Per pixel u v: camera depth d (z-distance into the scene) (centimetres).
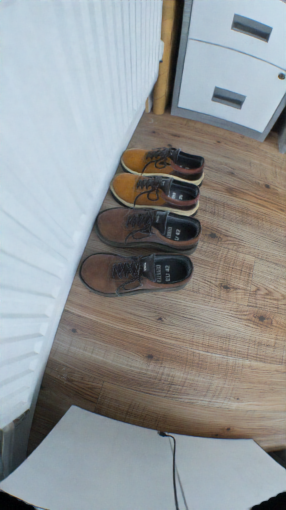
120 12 20.0
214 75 56.0
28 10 7.9
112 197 66.3
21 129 16.3
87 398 48.7
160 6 31.4
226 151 72.7
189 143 73.4
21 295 23.3
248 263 60.2
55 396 48.5
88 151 31.0
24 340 25.7
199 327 54.9
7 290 20.3
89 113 27.2
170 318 55.6
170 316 55.8
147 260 48.3
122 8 19.6
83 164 30.4
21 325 25.3
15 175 17.7
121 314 55.9
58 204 27.5
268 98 56.0
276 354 51.9
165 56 53.2
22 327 25.8
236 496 15.2
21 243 22.1
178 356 52.6
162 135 74.4
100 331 54.5
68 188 29.4
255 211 65.4
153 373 51.2
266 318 55.2
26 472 15.6
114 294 54.6
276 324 54.6
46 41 13.2
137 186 59.5
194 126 76.3
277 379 49.5
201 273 59.3
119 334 54.3
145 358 52.4
